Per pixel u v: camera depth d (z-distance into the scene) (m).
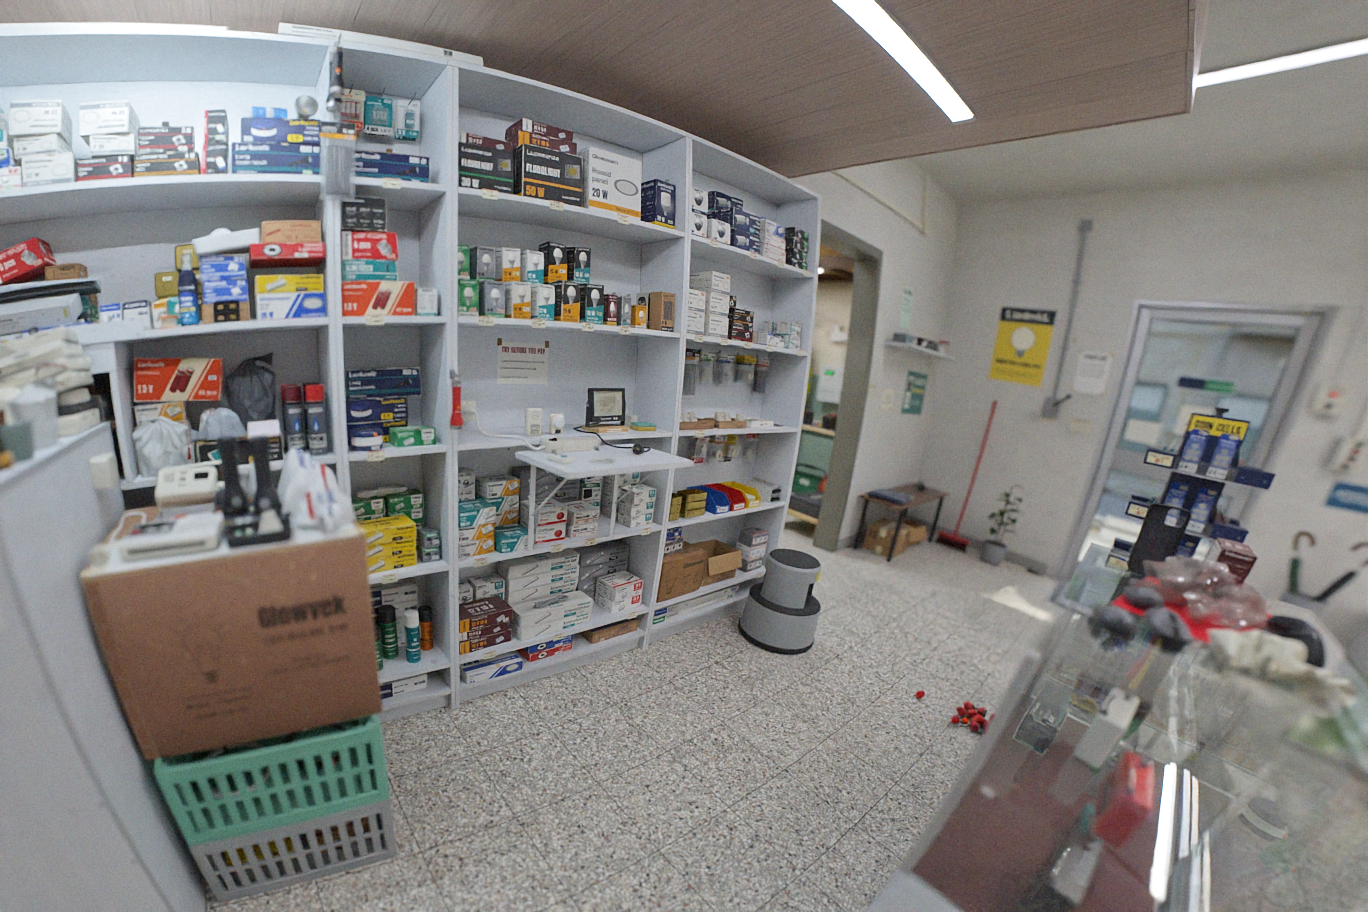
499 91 1.261
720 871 1.152
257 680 0.961
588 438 1.665
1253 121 1.012
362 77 1.153
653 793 1.444
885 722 1.619
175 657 0.873
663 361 1.844
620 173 1.467
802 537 3.573
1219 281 1.567
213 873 1.019
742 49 1.069
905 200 2.519
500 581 1.948
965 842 0.682
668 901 1.087
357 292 1.275
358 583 0.988
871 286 2.619
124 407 1.130
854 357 2.852
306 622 0.968
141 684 0.858
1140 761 0.433
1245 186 1.350
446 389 1.452
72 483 0.809
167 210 1.153
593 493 2.012
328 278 1.209
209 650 0.899
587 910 1.085
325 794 1.149
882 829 1.181
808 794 1.360
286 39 0.933
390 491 1.673
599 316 1.608
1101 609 0.526
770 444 2.400
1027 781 0.774
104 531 0.977
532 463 1.521
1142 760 0.431
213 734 0.956
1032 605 2.373
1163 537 0.651
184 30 0.832
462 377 1.703
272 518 0.913
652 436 1.832
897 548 3.145
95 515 0.927
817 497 3.644
